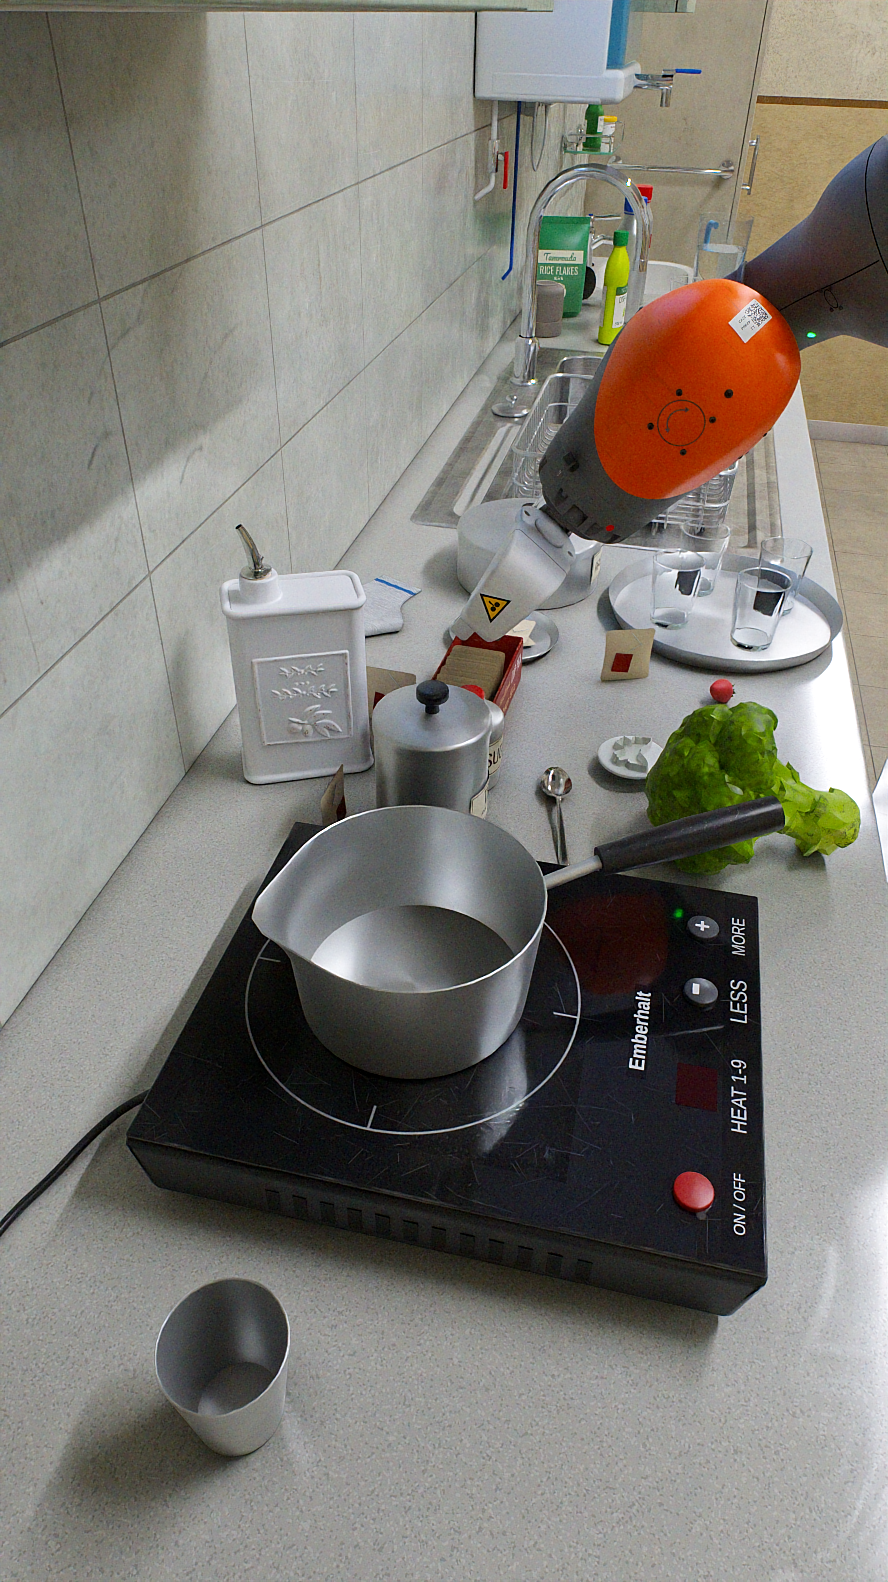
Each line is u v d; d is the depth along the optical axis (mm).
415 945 673
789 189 3866
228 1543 463
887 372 4177
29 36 564
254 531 990
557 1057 609
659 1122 575
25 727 661
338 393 1173
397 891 695
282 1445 495
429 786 766
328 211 1054
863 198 623
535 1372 524
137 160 689
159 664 835
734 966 670
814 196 3863
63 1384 514
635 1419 508
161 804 878
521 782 922
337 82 1024
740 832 626
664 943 685
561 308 2147
